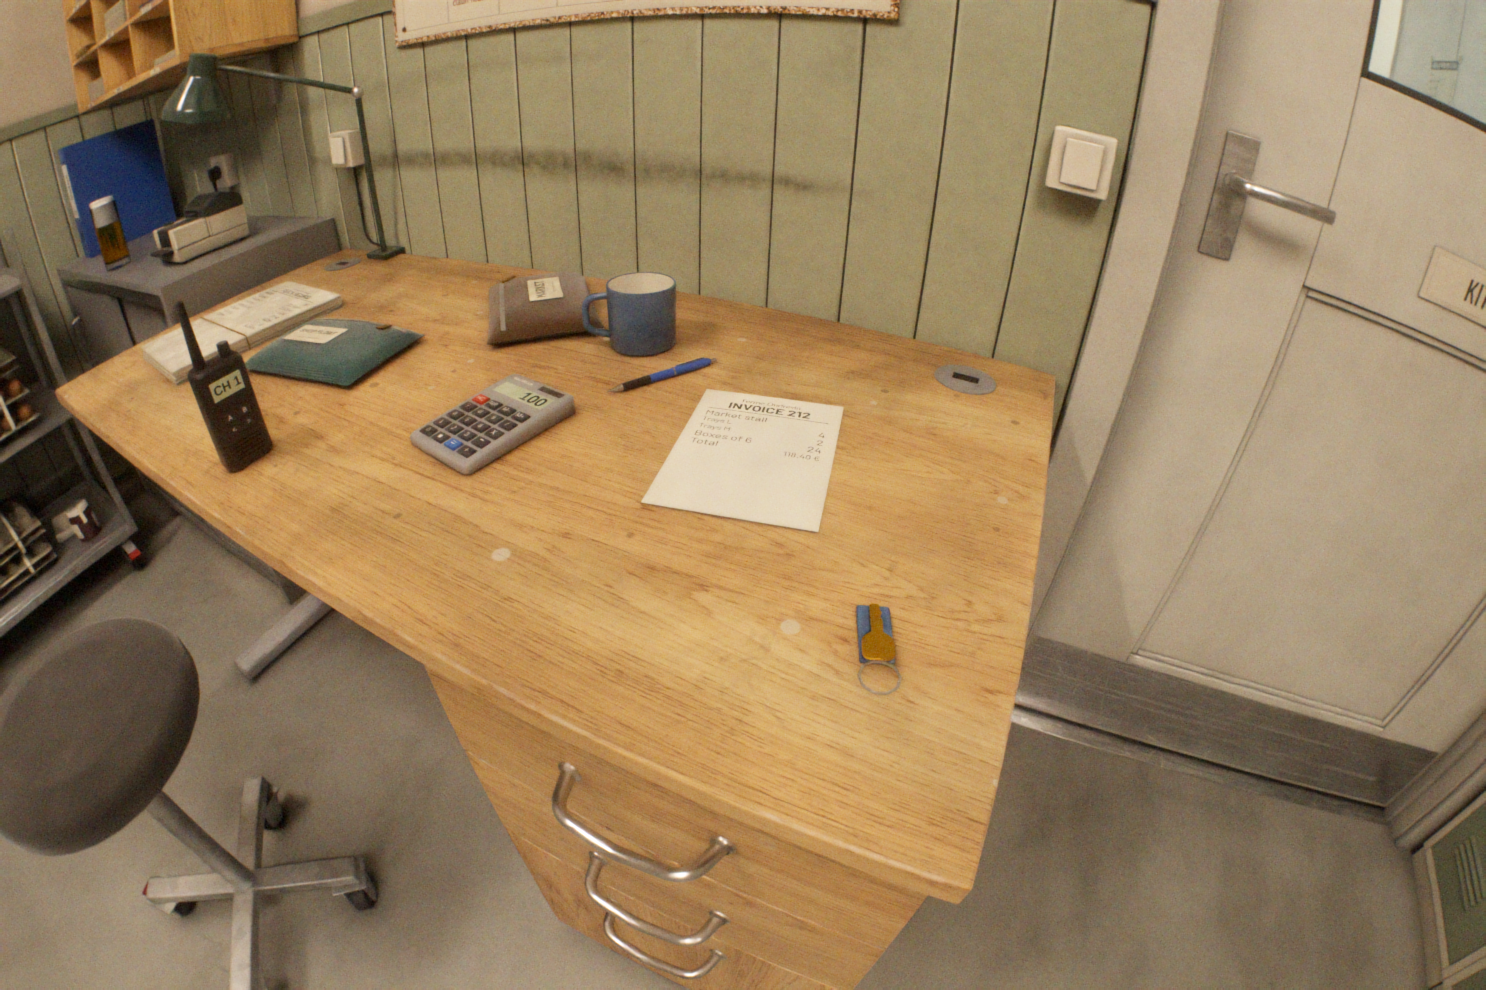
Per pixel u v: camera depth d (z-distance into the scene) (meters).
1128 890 0.910
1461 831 0.711
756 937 0.529
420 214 1.120
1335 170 0.551
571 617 0.452
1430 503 0.674
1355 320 0.632
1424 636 0.760
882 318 0.871
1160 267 0.656
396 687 1.236
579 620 0.450
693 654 0.430
